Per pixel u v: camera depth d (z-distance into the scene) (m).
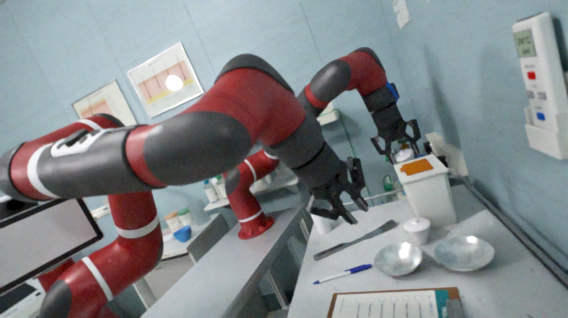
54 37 1.828
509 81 0.439
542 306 0.409
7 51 1.948
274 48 1.522
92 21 1.731
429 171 0.650
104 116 0.573
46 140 0.479
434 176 0.634
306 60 1.501
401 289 0.540
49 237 0.729
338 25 1.417
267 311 2.042
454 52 0.624
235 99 0.310
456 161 0.847
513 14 0.372
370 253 0.683
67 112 1.979
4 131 2.176
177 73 1.690
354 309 0.533
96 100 1.883
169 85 1.725
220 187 1.645
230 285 1.059
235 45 1.567
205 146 0.281
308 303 0.603
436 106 0.951
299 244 1.843
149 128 0.305
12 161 0.425
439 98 0.879
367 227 0.800
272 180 1.611
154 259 0.797
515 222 0.612
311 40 1.467
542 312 0.401
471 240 0.558
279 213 1.569
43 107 2.016
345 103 1.518
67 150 0.355
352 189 0.487
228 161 0.295
